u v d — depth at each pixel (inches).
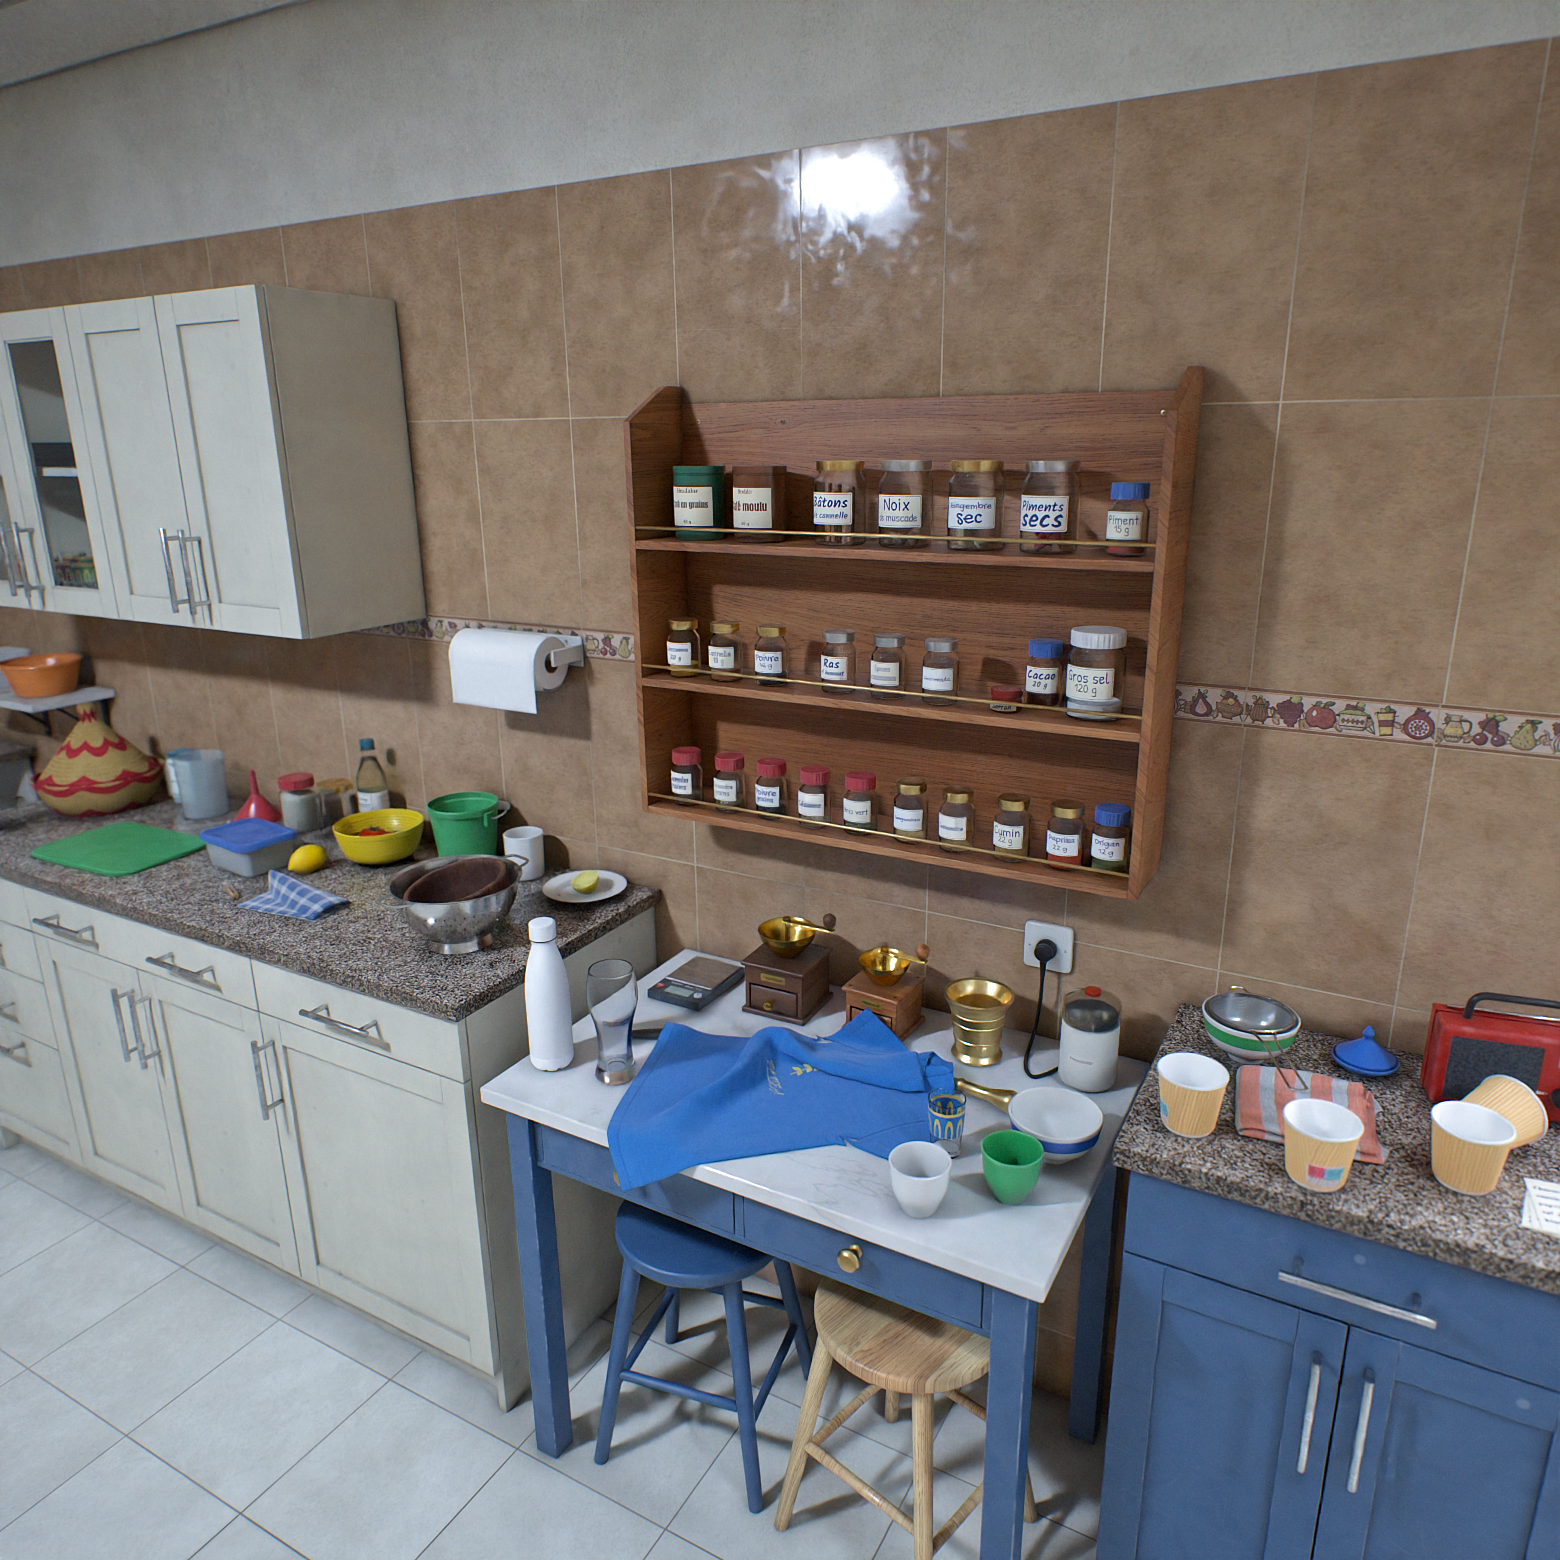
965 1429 82.69
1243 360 61.59
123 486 93.06
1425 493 59.03
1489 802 61.22
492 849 95.47
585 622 88.71
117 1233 104.19
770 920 82.60
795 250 72.48
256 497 85.37
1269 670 64.97
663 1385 77.64
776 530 71.34
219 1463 80.57
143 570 94.66
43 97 104.22
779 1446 81.45
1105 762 70.77
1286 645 64.19
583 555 87.12
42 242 109.69
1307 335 59.81
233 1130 92.52
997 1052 74.82
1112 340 64.58
